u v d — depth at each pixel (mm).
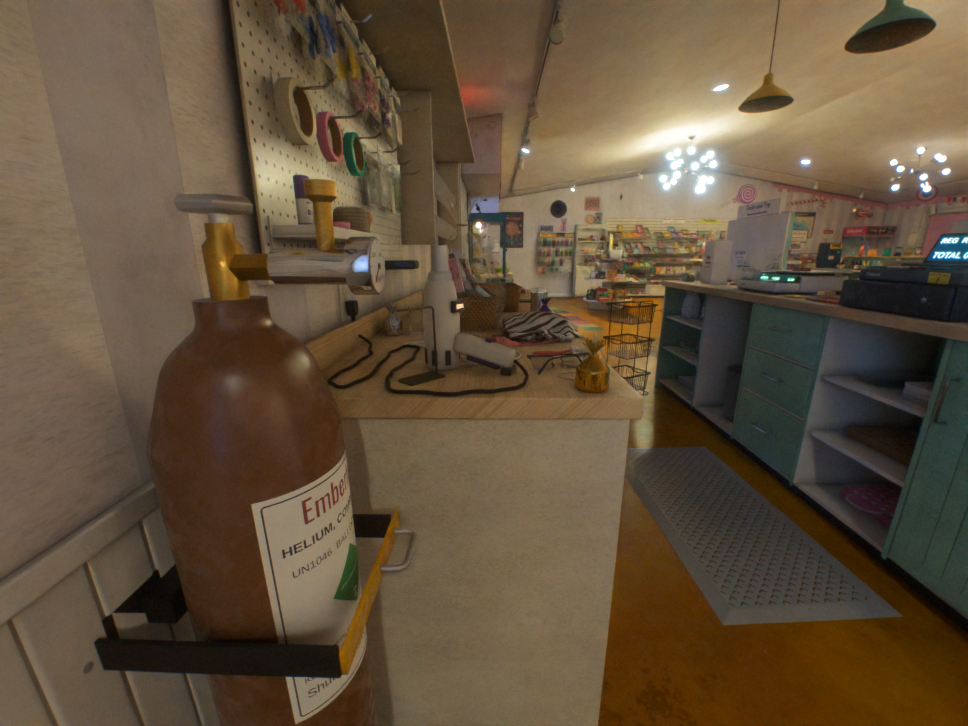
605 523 752
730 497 1878
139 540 427
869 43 1750
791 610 1272
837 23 3306
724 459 2256
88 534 366
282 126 649
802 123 6801
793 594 1329
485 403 686
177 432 340
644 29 2953
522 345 1072
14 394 317
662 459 2237
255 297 400
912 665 1093
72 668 353
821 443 1795
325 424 407
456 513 750
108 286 399
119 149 409
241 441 346
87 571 371
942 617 1240
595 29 2848
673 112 5250
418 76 1372
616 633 1213
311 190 349
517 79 3485
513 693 871
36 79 329
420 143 1536
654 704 1014
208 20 534
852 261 8765
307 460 384
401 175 1567
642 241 10868
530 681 861
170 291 478
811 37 3518
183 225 498
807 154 8155
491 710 886
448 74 1359
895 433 1633
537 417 691
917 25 1597
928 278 1288
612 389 725
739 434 2263
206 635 394
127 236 420
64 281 356
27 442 326
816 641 1174
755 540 1589
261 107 627
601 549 768
